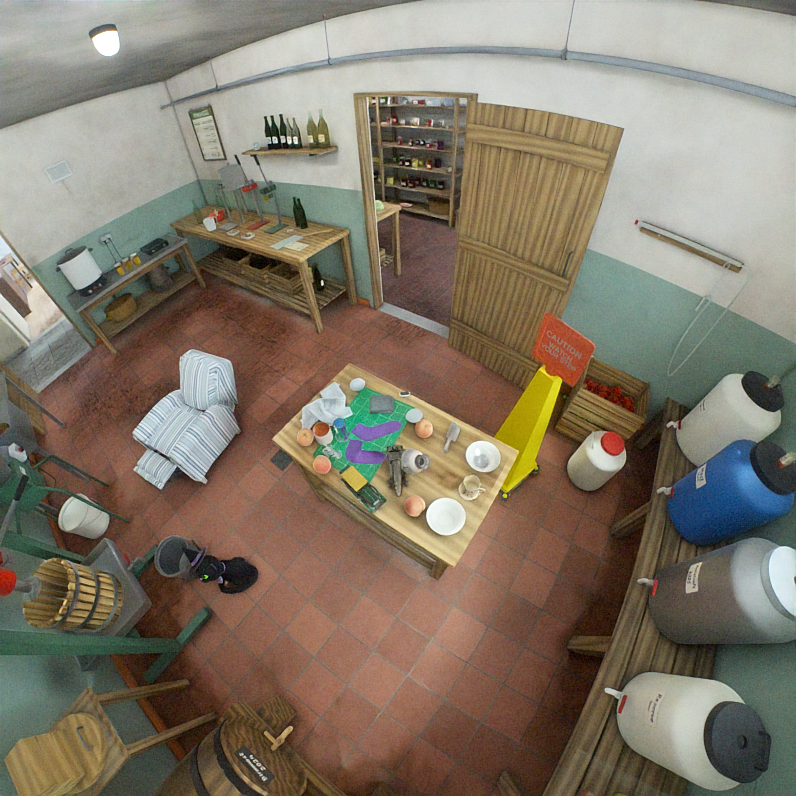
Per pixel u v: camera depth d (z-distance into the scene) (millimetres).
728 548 868
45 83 1094
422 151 4318
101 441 2439
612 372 2106
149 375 2942
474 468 1312
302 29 1560
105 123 2302
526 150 1409
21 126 1737
